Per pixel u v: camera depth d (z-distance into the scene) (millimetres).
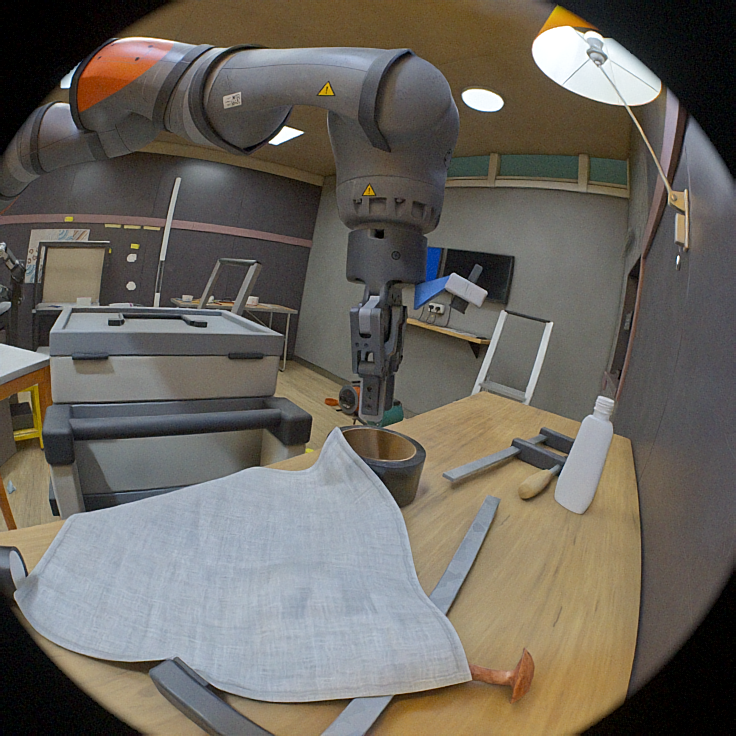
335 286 4912
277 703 135
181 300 4121
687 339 377
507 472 478
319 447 2979
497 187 3062
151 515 262
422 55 1628
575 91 550
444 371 3640
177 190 3880
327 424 3484
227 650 163
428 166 303
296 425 587
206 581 214
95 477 494
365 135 281
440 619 190
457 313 3505
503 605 233
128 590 180
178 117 307
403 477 349
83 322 548
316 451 456
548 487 444
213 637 169
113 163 3239
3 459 1357
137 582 190
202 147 3885
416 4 1101
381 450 429
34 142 297
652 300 865
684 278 432
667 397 444
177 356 546
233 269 4742
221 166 4145
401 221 320
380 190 303
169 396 553
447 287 332
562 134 2145
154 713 100
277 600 192
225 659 155
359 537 268
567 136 2143
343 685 144
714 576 113
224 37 1468
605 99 524
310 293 5354
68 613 136
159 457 565
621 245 2252
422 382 3851
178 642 156
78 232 3262
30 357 568
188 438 592
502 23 1089
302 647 167
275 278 5164
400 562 255
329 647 168
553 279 2747
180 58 266
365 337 316
